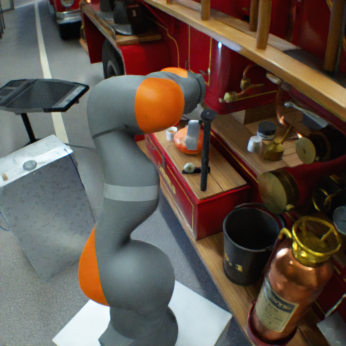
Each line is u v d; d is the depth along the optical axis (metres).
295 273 0.836
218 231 1.573
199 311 1.061
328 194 1.007
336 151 1.003
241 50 0.839
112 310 0.871
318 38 0.760
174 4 1.250
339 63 0.723
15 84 2.595
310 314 1.242
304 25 0.795
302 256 0.814
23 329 1.717
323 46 0.755
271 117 1.722
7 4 9.713
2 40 6.474
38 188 1.596
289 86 0.966
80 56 5.071
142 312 0.763
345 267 0.930
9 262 2.086
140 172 0.685
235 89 1.490
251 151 1.479
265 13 0.736
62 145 1.674
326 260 0.809
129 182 0.676
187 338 0.992
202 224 1.479
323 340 1.141
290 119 1.698
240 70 1.431
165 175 1.748
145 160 0.708
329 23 0.699
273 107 1.680
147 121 0.658
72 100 2.247
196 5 1.226
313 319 1.223
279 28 1.361
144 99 0.640
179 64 1.846
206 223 1.487
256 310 1.105
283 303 0.918
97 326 1.030
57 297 1.889
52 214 1.746
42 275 1.930
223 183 1.431
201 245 1.537
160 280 0.713
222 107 1.552
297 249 0.831
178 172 1.523
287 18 1.340
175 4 1.249
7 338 1.659
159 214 2.380
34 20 7.645
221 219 1.515
